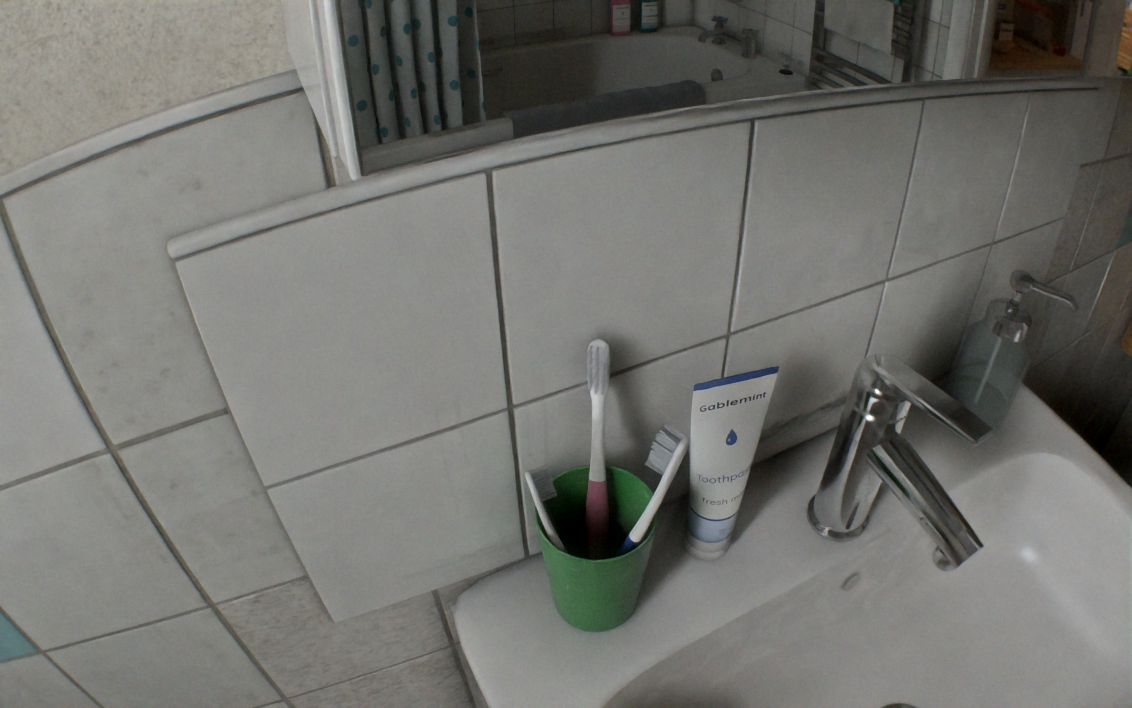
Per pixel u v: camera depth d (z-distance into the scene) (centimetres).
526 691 44.6
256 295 31.1
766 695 56.2
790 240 44.5
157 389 31.7
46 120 22.4
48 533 32.8
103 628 38.7
